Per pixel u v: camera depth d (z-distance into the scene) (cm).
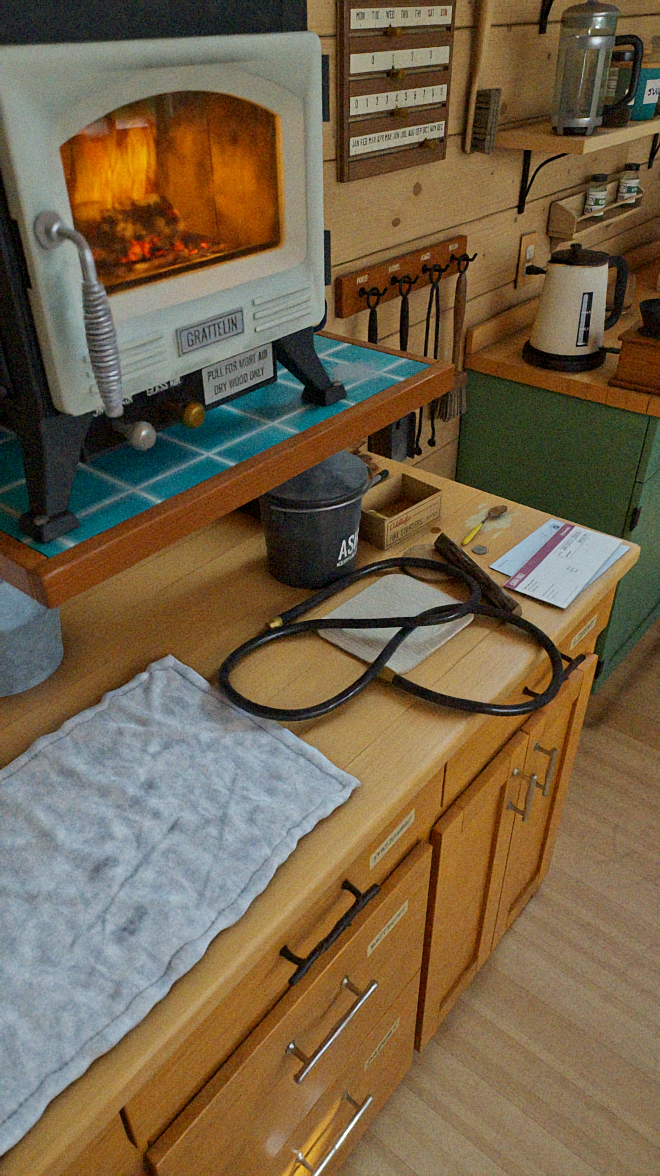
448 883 116.4
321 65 75.2
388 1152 136.9
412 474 145.8
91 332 60.8
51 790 87.1
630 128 166.5
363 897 85.0
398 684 99.1
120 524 73.6
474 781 113.7
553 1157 136.1
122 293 68.6
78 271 64.2
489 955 164.5
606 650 204.8
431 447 193.5
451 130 155.3
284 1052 91.1
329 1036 92.2
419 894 108.0
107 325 60.9
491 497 138.6
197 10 65.9
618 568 121.1
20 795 86.6
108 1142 67.9
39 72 55.7
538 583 117.1
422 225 159.1
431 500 129.0
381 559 123.6
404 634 105.7
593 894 175.3
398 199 150.6
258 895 77.2
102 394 63.9
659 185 240.3
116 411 64.9
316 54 73.6
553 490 191.2
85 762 90.4
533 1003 156.6
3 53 53.6
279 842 80.9
